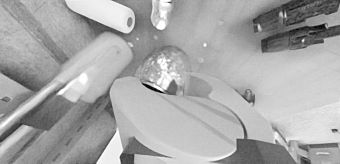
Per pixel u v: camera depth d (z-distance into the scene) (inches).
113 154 8.85
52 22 7.62
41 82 8.49
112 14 6.53
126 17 6.69
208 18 5.91
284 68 6.36
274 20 4.39
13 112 6.17
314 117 52.72
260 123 2.30
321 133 58.77
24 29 6.58
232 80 8.43
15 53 6.64
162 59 6.65
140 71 6.68
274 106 8.80
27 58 7.21
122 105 2.64
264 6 4.77
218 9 5.45
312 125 56.95
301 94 7.17
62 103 7.79
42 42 7.57
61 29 8.26
